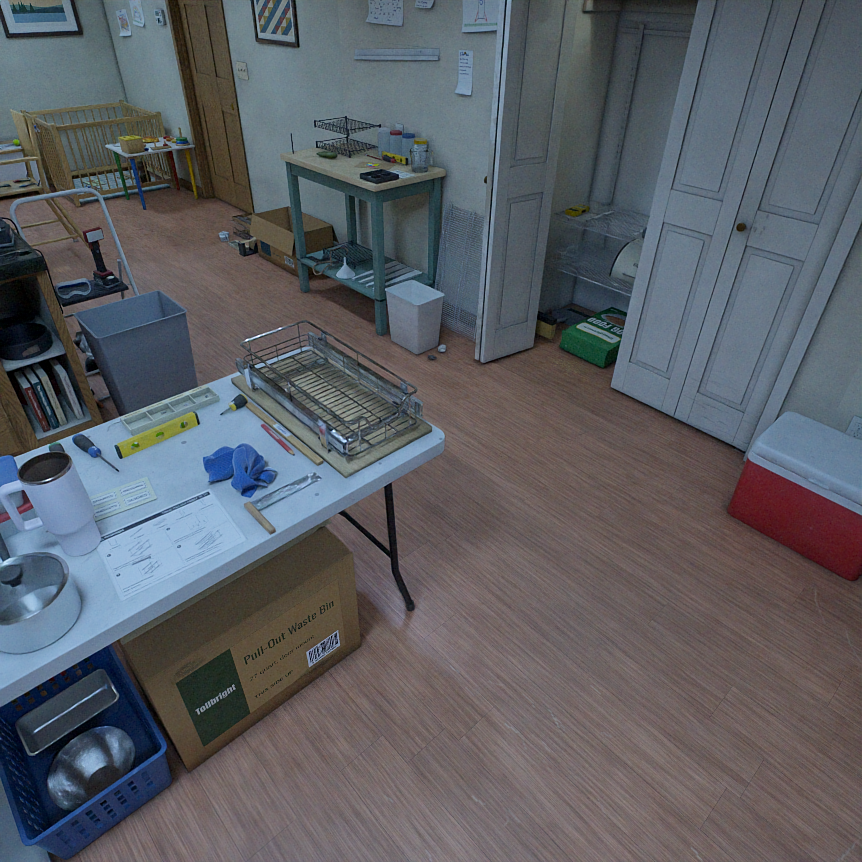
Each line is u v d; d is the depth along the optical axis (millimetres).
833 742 1743
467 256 3499
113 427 1688
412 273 3854
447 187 3500
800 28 2030
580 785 1642
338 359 1874
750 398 2689
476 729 1763
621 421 3018
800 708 1825
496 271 3121
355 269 3928
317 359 1919
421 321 3396
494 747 1722
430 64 3230
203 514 1419
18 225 2793
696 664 1942
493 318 3286
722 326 2661
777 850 1520
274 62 4256
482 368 3411
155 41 5467
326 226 4420
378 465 1573
